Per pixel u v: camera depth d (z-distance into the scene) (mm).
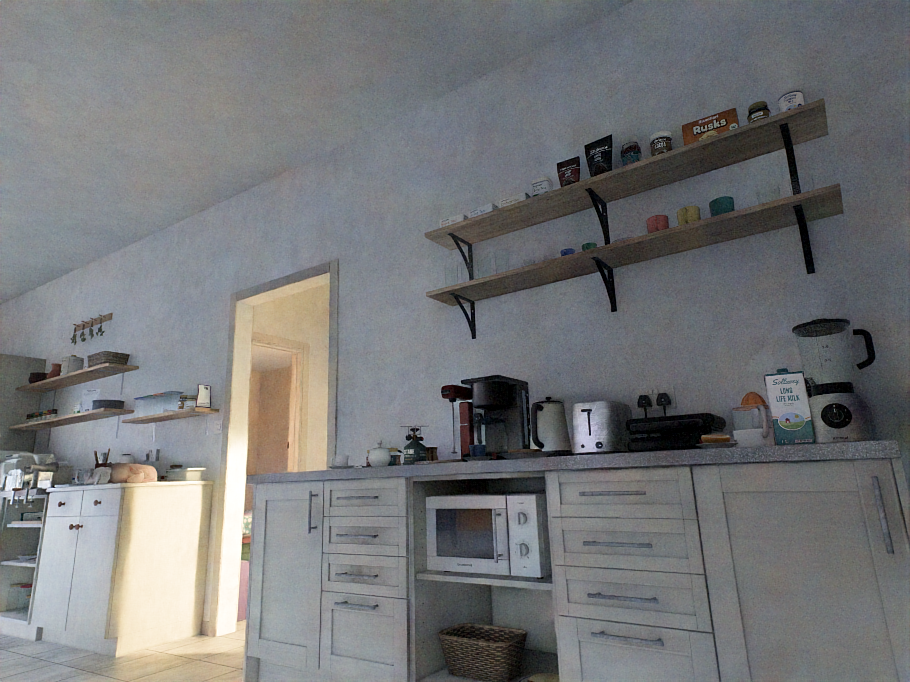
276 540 2544
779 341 2063
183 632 3485
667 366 2265
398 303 3129
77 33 2720
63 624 3404
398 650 2078
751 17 2319
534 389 2575
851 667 1375
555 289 2601
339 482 2381
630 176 2309
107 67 2932
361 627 2199
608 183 2357
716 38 2383
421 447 2410
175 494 3565
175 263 4522
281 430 9568
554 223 2662
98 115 3294
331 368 3322
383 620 2147
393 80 3070
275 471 9477
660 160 2202
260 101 3204
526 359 2624
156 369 4413
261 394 10023
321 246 3574
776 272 2107
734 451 1538
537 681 1893
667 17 2521
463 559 2031
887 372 1880
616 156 2543
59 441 5091
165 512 3500
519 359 2645
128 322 4780
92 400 4583
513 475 1958
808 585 1444
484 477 2021
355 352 3251
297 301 5351
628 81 2573
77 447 4892
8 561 4025
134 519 3353
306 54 2871
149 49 2820
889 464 1389
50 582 3578
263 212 3980
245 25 2687
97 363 4525
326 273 3505
